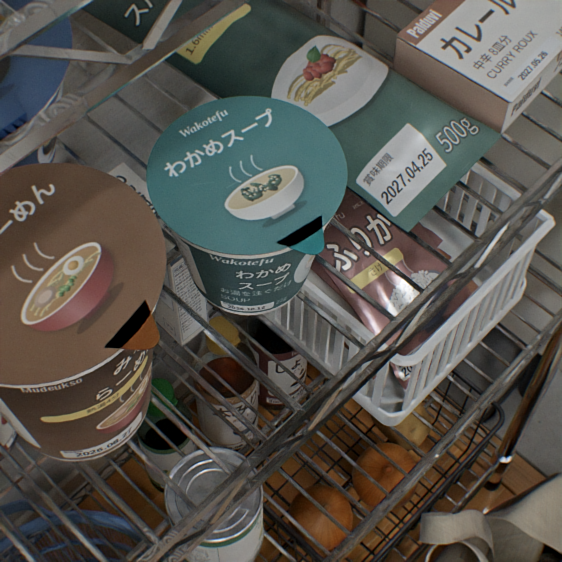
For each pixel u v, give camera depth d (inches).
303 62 21.02
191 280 30.15
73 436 16.04
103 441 16.72
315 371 52.10
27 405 14.64
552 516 39.48
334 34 21.77
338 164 17.24
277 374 43.63
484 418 50.71
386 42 40.12
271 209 16.71
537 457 49.45
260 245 16.32
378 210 19.84
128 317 14.07
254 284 17.60
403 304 31.33
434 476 48.95
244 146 17.45
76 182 15.37
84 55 7.78
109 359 13.86
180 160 17.28
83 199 15.19
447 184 20.18
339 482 48.80
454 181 20.22
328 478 30.19
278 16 21.66
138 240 14.78
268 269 17.12
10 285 14.35
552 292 42.23
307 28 21.48
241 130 17.65
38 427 15.61
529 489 43.59
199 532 17.69
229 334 38.53
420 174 20.20
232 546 26.51
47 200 15.19
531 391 40.14
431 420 50.42
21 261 14.58
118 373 14.79
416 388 30.05
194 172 17.14
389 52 40.38
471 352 52.70
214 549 26.41
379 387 29.39
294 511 42.34
